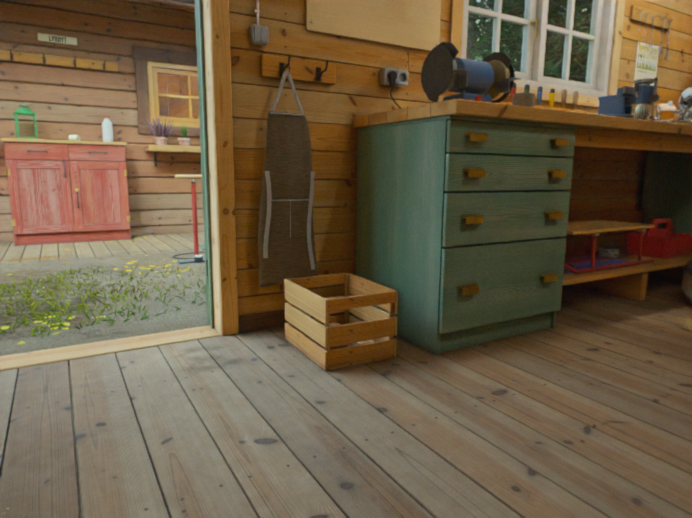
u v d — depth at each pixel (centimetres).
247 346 184.9
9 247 414.4
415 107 175.0
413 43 220.9
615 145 212.6
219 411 134.2
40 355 171.9
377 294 167.3
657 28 314.0
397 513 94.6
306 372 161.0
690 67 340.1
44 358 169.2
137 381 152.9
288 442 119.0
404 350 181.9
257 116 191.2
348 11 202.5
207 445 117.4
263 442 119.0
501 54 190.6
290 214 195.0
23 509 94.7
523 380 156.4
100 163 444.1
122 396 142.5
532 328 204.4
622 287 263.6
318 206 210.4
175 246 428.9
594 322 218.6
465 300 177.9
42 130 446.7
